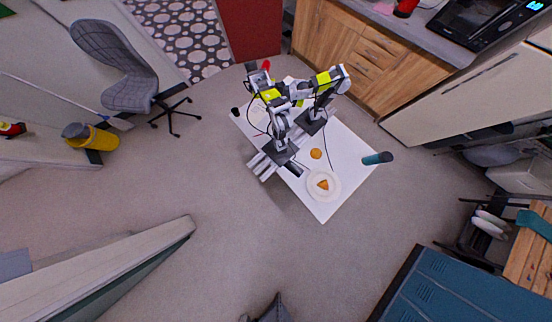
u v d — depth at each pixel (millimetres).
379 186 1461
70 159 1236
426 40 959
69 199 1323
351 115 1788
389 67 1244
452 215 1378
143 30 1195
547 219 975
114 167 1448
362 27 1209
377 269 1197
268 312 1013
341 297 1121
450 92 1032
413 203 1409
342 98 1887
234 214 1320
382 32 1126
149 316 1046
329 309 1092
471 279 865
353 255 1229
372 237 1285
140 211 1304
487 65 834
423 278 1029
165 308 1065
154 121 1664
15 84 993
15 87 1003
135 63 1120
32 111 1141
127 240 752
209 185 1411
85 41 946
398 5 1031
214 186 1409
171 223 1068
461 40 923
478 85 909
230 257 1195
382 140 1666
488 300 763
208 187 1403
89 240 1209
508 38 904
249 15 1546
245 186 1418
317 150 807
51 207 1293
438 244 1237
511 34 928
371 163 729
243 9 1477
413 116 1337
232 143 1590
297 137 834
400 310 975
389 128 1623
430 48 958
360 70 1464
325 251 1233
